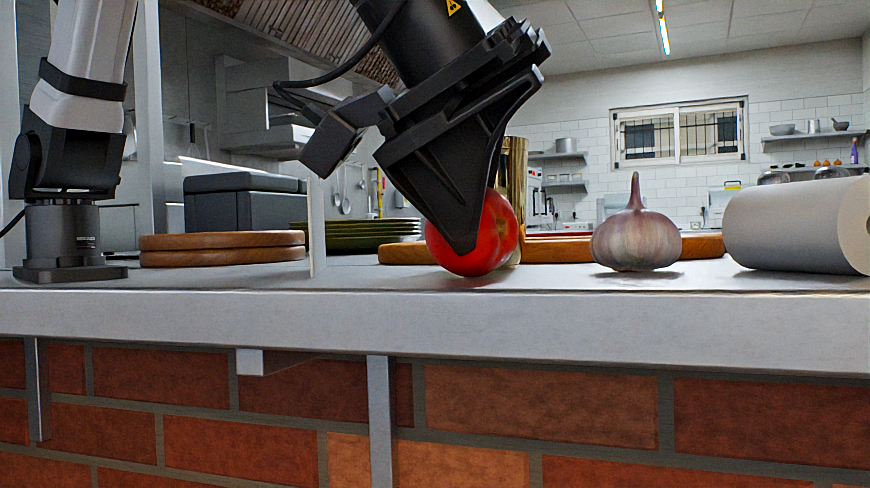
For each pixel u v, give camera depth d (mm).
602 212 6565
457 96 373
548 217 6891
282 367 461
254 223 1077
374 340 372
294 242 818
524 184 494
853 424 480
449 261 409
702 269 429
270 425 694
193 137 2959
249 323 407
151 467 764
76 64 543
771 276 357
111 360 782
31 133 577
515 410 585
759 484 508
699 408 523
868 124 5996
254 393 699
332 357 660
